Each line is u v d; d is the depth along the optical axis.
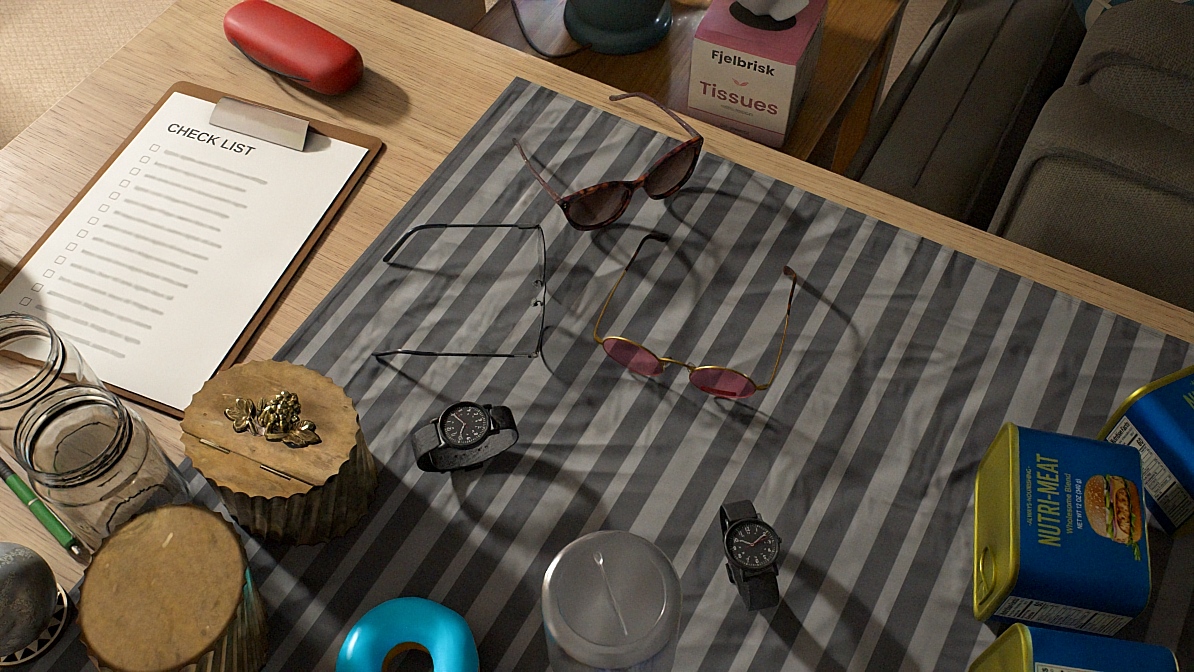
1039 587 0.689
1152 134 0.942
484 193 0.981
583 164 0.999
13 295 0.920
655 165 0.931
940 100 1.221
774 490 0.814
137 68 1.079
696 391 0.863
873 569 0.778
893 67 2.141
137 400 0.863
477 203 0.974
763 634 0.753
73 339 0.894
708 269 0.930
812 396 0.859
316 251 0.948
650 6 1.242
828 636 0.752
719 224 0.957
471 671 0.711
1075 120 0.956
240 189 0.983
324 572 0.783
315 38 1.042
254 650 0.714
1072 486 0.718
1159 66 0.923
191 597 0.677
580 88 1.055
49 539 0.801
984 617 0.733
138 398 0.864
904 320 0.897
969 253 0.936
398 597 0.772
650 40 1.291
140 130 1.027
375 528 0.801
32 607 0.715
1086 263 1.014
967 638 0.750
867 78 1.468
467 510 0.808
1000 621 0.739
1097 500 0.712
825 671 0.739
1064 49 1.324
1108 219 0.965
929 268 0.927
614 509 0.807
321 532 0.785
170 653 0.651
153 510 0.717
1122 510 0.709
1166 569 0.775
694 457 0.830
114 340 0.893
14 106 2.115
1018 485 0.718
